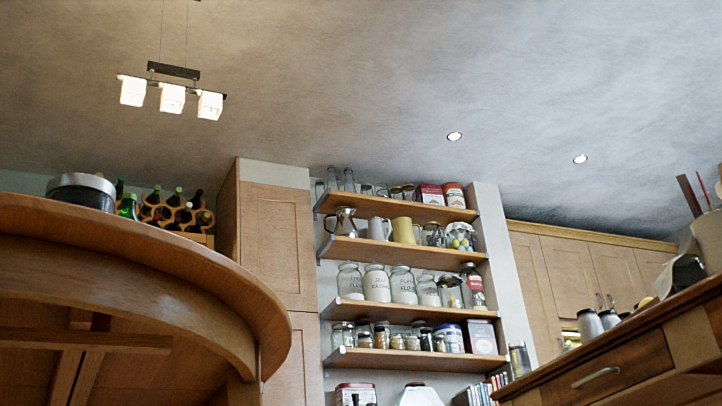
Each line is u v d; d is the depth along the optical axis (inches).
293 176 155.57
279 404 128.69
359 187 165.98
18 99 130.24
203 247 41.12
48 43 119.04
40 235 36.78
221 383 61.08
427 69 133.72
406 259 156.23
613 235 193.23
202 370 57.66
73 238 37.37
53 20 114.83
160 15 116.04
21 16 113.49
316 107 140.39
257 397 50.87
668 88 145.81
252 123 142.87
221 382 60.84
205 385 61.14
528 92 142.61
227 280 43.53
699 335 70.98
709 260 71.12
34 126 137.29
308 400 130.99
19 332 41.18
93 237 37.48
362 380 141.40
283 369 132.36
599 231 199.97
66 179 45.49
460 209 163.44
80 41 119.32
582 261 185.10
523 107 146.75
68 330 42.34
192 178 157.85
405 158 158.95
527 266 176.71
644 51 135.11
